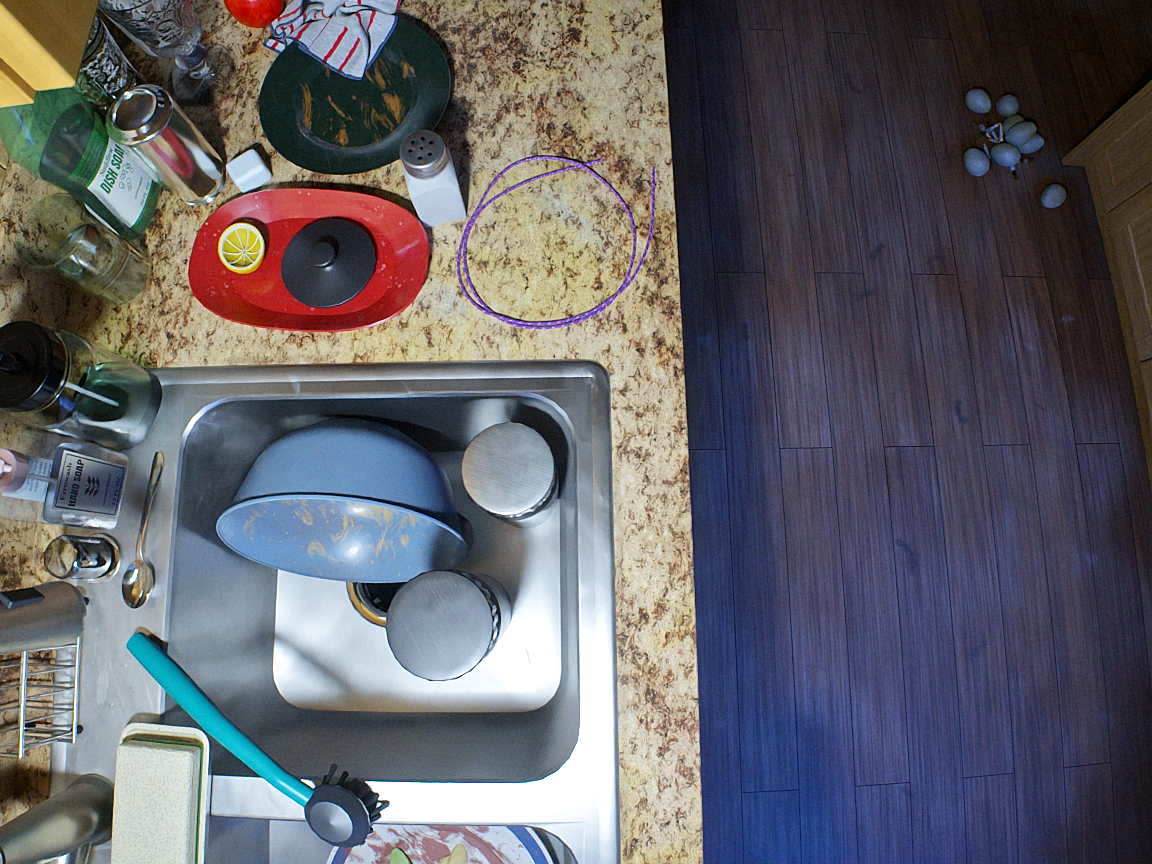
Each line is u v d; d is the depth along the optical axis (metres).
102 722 0.553
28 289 0.581
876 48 1.781
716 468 1.535
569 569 0.685
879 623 1.463
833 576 1.484
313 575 0.758
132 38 0.666
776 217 1.666
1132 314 1.497
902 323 1.609
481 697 0.749
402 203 0.659
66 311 0.635
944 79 1.762
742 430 1.553
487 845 0.707
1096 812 1.371
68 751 0.547
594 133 0.676
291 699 0.744
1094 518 1.510
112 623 0.571
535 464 0.587
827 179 1.690
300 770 0.560
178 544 0.595
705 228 1.659
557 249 0.649
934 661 1.445
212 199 0.661
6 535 0.553
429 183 0.587
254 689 0.712
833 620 1.464
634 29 0.704
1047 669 1.439
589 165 0.668
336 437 0.615
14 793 0.537
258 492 0.581
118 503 0.585
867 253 1.647
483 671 0.758
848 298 1.622
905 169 1.699
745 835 1.371
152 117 0.544
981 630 1.458
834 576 1.484
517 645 0.764
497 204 0.659
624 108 0.683
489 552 0.786
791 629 1.461
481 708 0.743
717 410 1.563
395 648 0.564
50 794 0.538
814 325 1.607
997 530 1.505
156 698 0.558
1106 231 1.646
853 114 1.733
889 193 1.684
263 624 0.743
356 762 0.586
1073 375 1.584
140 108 0.557
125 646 0.567
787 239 1.654
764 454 1.541
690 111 1.730
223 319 0.634
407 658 0.562
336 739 0.654
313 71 0.683
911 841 1.365
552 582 0.774
